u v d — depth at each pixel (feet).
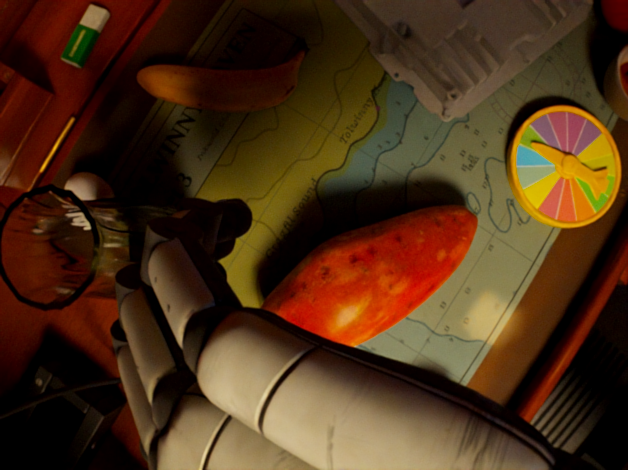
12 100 1.380
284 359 0.390
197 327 0.431
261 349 0.397
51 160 1.585
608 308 3.305
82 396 1.356
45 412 1.462
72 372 1.441
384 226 1.287
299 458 0.389
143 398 0.586
